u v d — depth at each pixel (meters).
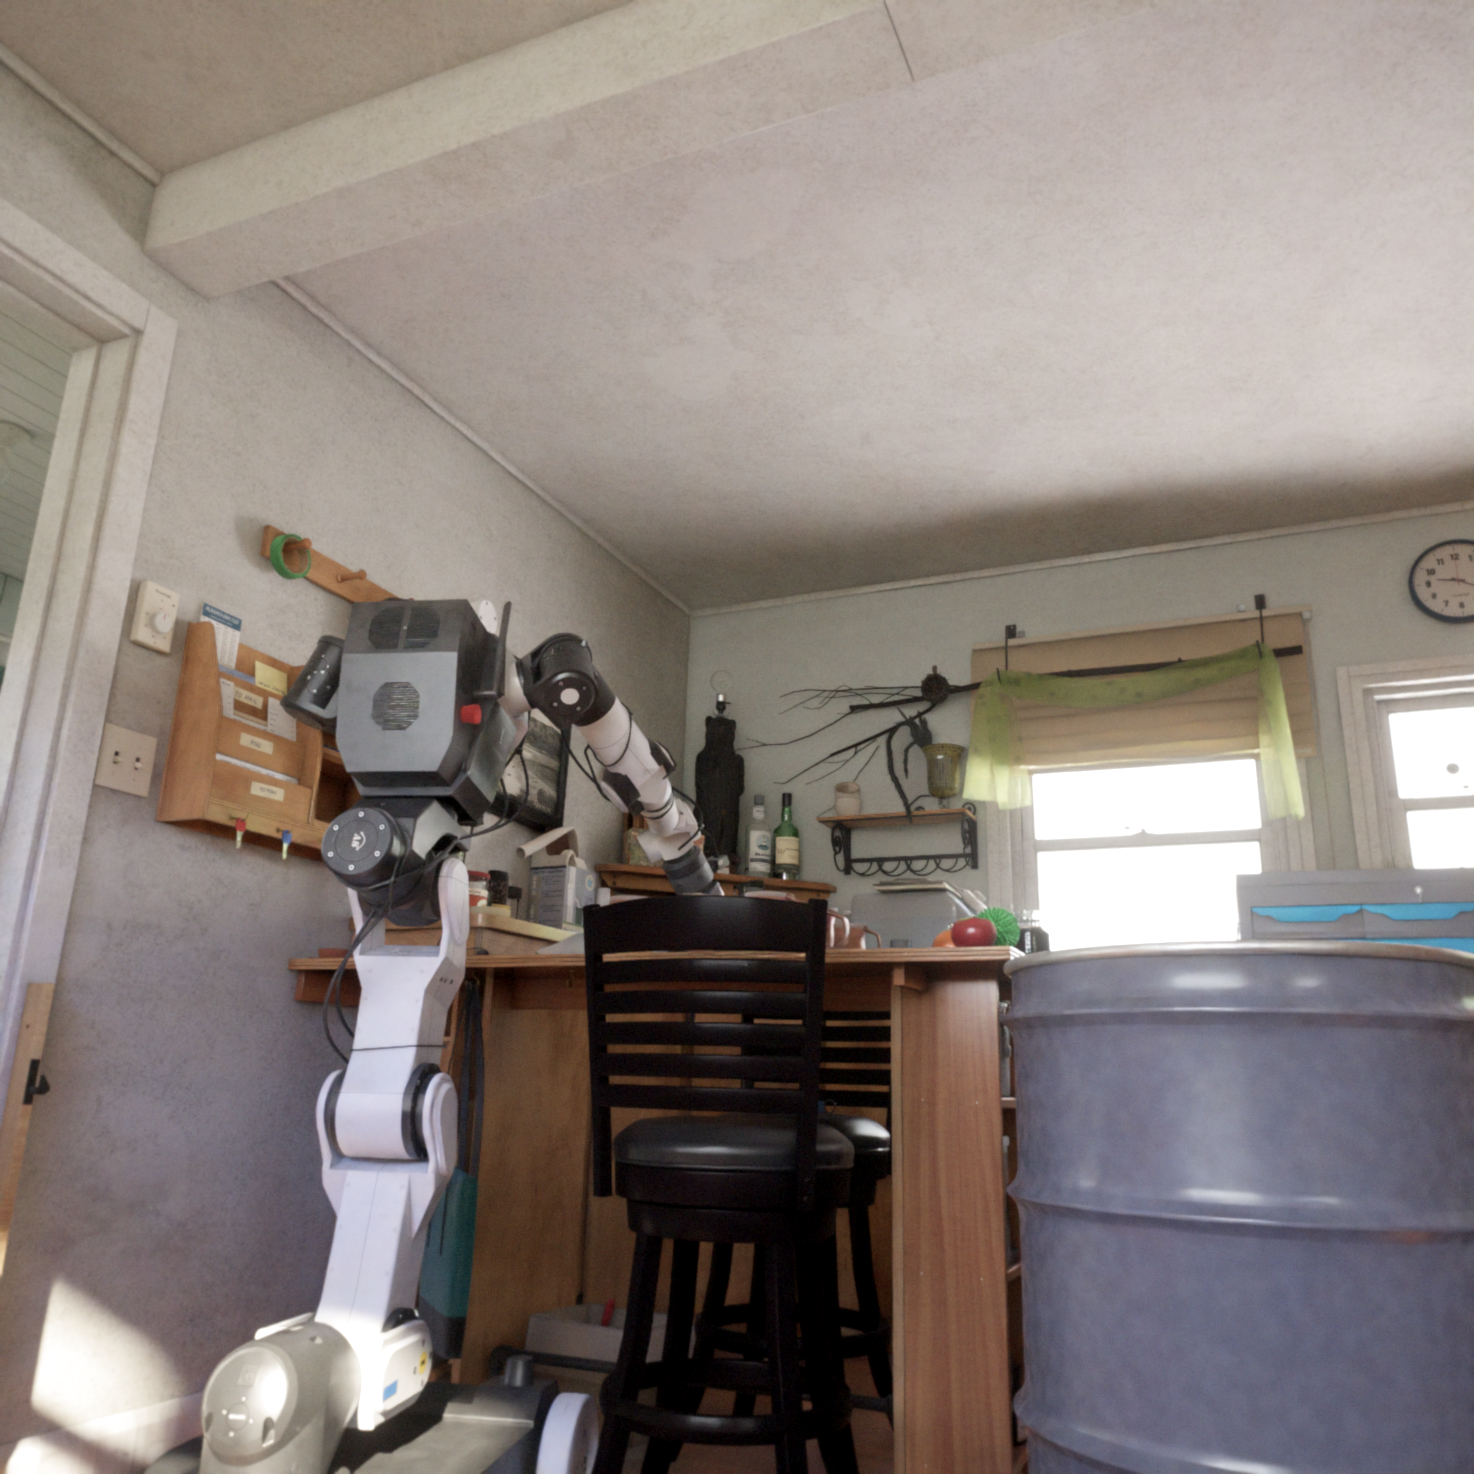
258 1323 2.377
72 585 2.172
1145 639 3.772
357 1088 1.832
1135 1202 1.431
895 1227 2.086
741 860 4.161
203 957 2.334
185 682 2.328
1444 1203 1.369
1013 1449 2.043
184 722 2.299
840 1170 1.884
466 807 2.007
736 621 4.431
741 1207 1.777
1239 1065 1.414
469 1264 2.206
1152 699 3.674
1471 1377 1.322
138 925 2.207
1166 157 2.272
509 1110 2.604
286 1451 1.466
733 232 2.507
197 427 2.436
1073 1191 1.507
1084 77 2.099
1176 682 3.660
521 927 2.671
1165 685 3.670
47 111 2.183
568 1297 2.747
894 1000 2.194
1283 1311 1.332
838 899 3.980
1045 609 3.964
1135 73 2.088
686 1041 1.823
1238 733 3.543
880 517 3.735
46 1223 1.995
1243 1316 1.344
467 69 2.099
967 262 2.576
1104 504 3.610
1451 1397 1.307
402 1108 1.808
